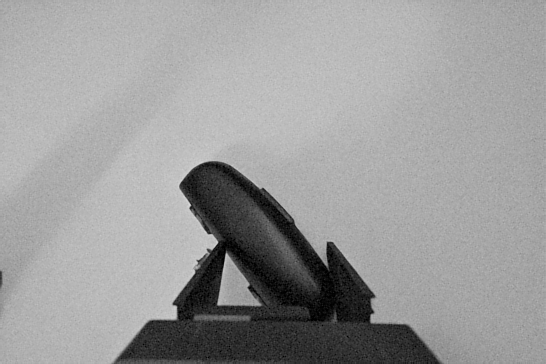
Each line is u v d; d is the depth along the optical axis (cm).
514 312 14.9
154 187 23.4
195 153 24.0
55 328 19.9
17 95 33.5
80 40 35.7
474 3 24.6
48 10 41.2
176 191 22.8
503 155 18.5
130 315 19.2
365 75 23.7
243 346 7.2
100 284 20.7
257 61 27.2
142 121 27.1
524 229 16.4
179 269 19.9
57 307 20.6
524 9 23.2
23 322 20.7
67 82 32.4
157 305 19.1
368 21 26.4
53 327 20.0
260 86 25.7
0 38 40.6
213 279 13.8
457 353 14.7
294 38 27.5
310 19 28.2
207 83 27.4
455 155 19.2
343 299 12.9
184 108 26.6
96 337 19.0
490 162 18.5
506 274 15.7
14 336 20.3
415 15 25.4
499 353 14.3
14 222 25.0
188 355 6.9
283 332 7.8
